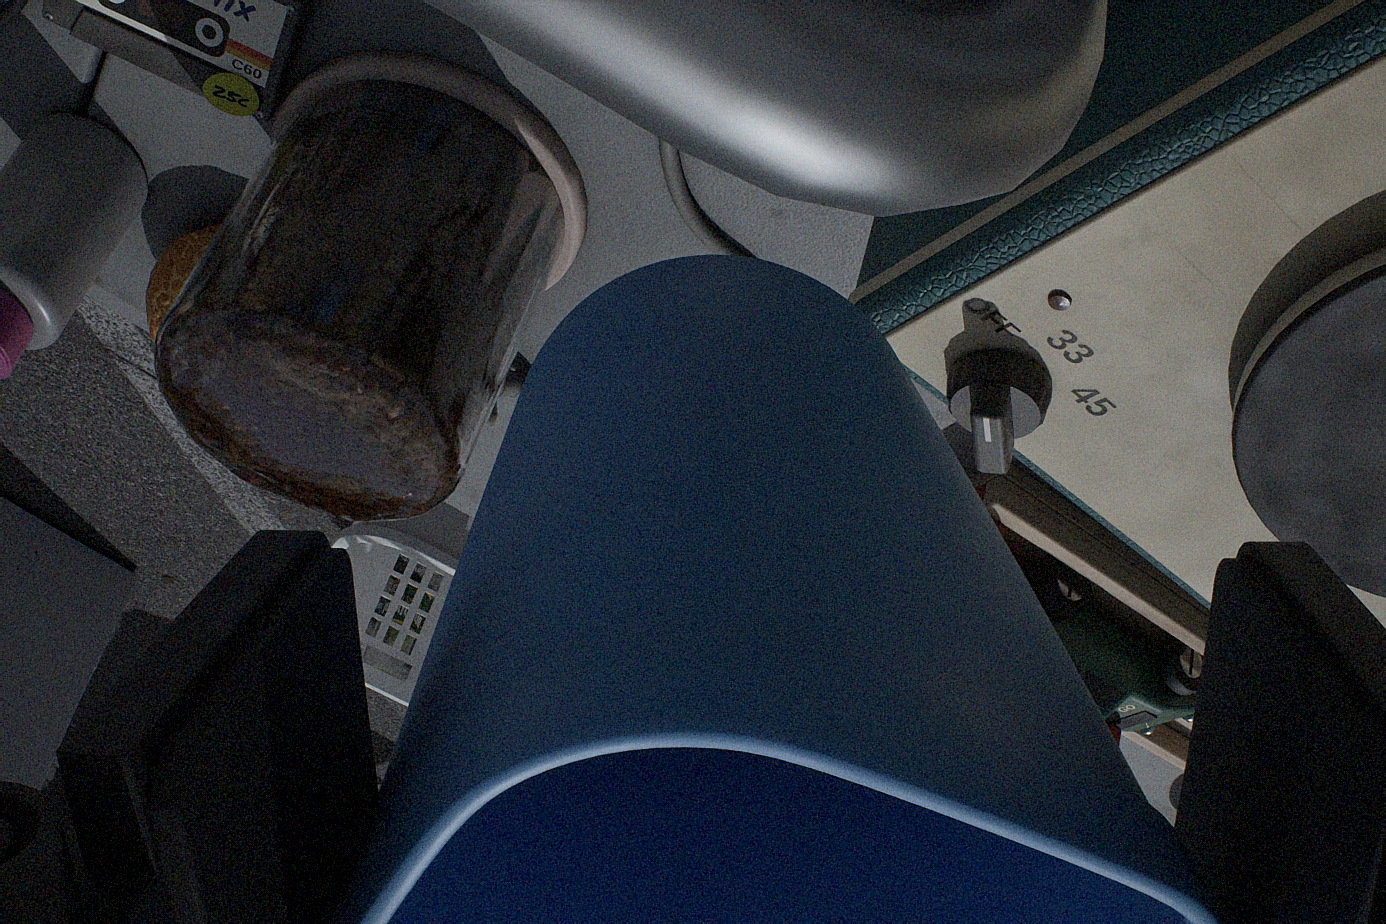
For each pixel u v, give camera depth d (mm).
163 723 77
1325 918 78
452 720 95
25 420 2462
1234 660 100
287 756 94
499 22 63
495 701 86
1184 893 87
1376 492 318
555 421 131
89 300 2033
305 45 437
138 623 3231
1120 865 85
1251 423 311
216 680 84
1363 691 79
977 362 336
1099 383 336
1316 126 250
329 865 102
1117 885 111
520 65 423
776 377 130
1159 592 551
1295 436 311
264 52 429
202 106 474
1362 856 73
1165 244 291
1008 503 519
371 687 2307
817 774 161
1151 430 345
